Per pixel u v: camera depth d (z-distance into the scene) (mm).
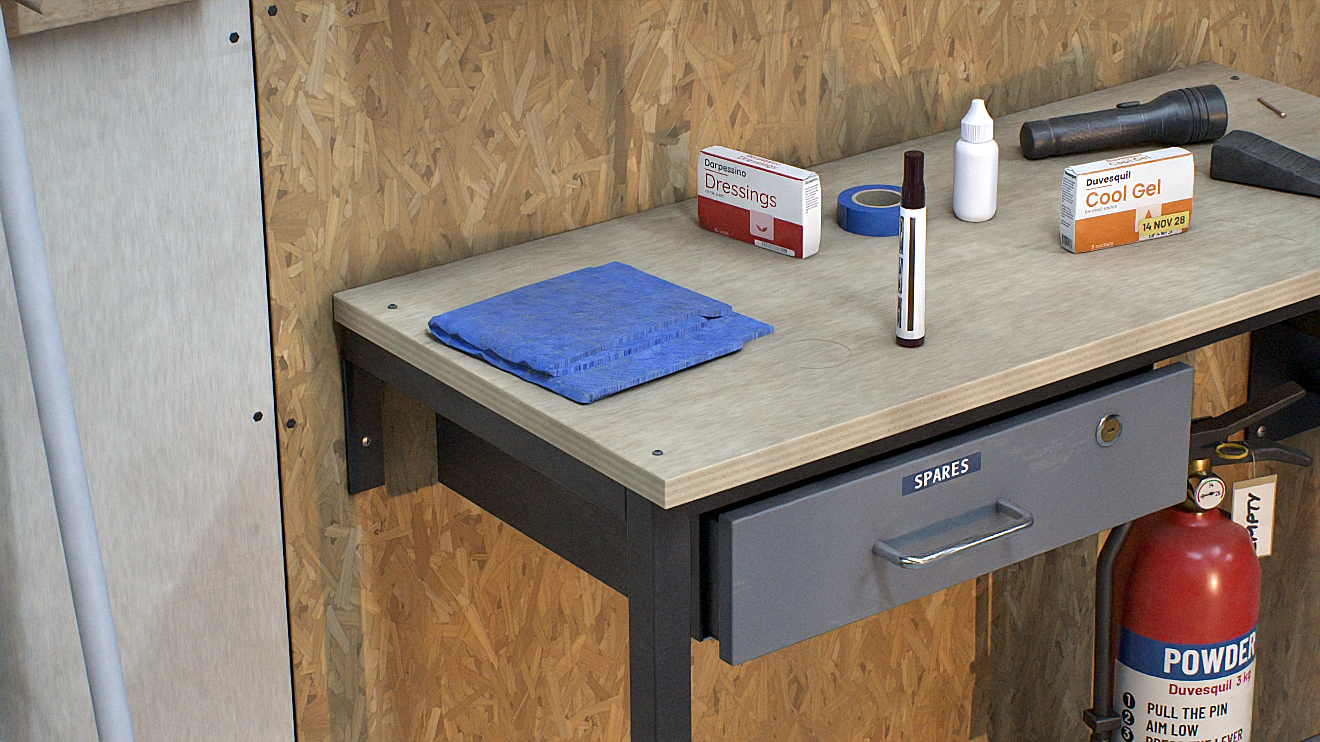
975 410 2218
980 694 2891
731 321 2263
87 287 2210
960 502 2221
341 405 2370
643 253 2398
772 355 2217
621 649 2613
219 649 2371
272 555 2374
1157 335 2271
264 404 2328
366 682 2465
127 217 2211
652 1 2426
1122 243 2401
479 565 2496
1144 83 2753
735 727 2718
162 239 2234
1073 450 2274
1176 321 2278
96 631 2121
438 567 2472
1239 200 2488
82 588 2114
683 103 2474
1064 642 2937
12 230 2061
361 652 2453
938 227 2441
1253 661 2741
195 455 2306
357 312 2308
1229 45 2821
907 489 2185
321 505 2387
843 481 2153
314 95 2272
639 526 2082
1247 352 2964
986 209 2445
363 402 2375
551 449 2147
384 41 2293
